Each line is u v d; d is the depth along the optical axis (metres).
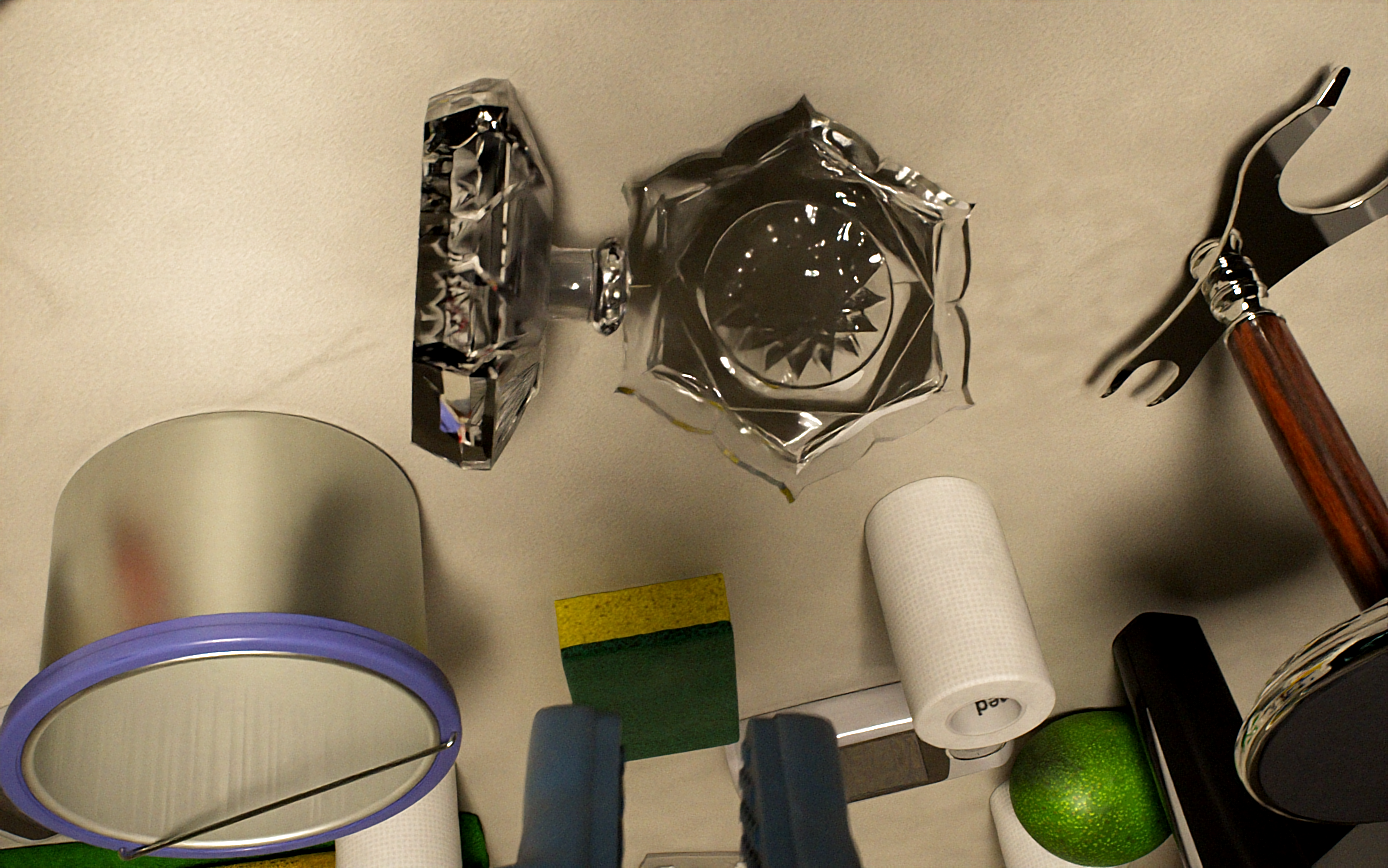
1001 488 0.578
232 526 0.460
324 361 0.480
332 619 0.445
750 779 0.220
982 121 0.446
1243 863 0.591
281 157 0.421
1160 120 0.456
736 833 0.753
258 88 0.404
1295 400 0.450
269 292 0.456
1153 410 0.556
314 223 0.439
